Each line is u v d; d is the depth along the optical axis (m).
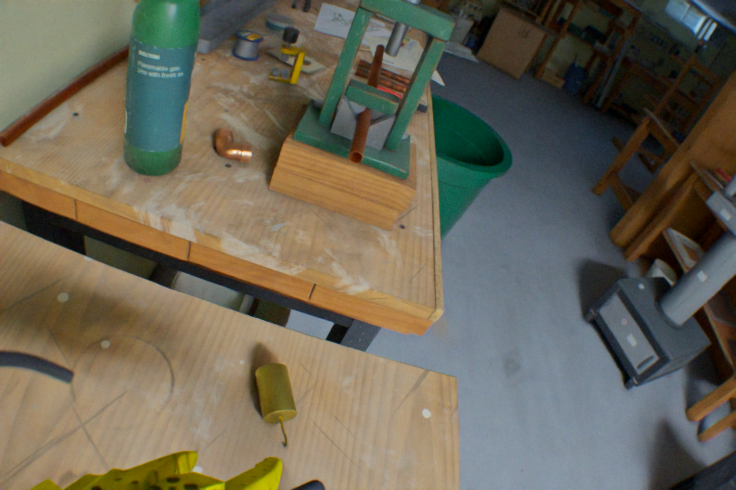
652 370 1.697
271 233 0.513
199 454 0.295
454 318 1.785
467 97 3.807
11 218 0.554
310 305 0.619
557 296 2.147
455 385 0.422
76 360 0.306
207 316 0.382
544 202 2.855
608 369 1.883
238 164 0.583
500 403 1.546
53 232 0.672
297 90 0.798
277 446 0.321
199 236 0.482
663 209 2.493
